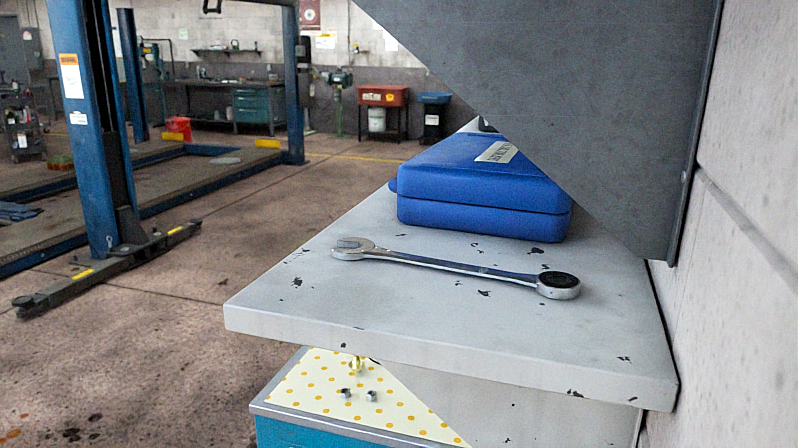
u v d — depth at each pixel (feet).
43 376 9.083
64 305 11.507
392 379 3.533
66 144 28.421
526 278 1.351
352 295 1.303
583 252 1.589
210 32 32.796
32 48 36.777
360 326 1.164
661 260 1.204
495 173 1.669
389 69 30.231
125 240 13.717
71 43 11.913
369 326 1.164
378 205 2.000
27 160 24.724
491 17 1.150
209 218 17.177
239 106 31.106
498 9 1.141
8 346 9.929
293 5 22.302
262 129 33.582
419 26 1.201
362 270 1.443
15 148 23.825
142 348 9.995
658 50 1.075
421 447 2.973
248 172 22.118
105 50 12.871
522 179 1.616
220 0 17.762
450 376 1.469
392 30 1.221
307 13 30.603
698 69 1.064
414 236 1.695
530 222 1.635
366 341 1.161
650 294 1.330
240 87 30.766
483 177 1.648
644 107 1.116
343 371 3.609
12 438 7.644
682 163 1.128
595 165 1.182
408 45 1.221
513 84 1.180
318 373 3.582
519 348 1.090
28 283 12.484
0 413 8.149
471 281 1.388
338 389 3.422
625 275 1.437
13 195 18.076
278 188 20.666
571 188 1.214
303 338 1.210
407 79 30.111
